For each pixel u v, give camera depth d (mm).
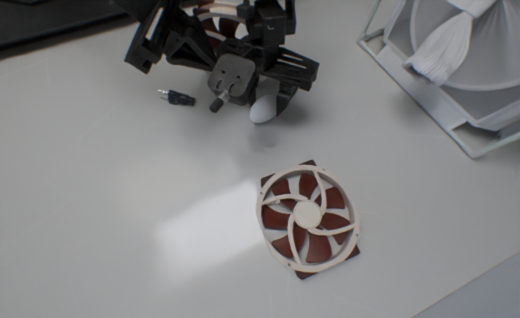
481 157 402
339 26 528
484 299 278
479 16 309
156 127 423
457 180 385
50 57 488
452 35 297
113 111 436
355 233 328
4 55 489
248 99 269
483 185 382
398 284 325
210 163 395
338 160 398
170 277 328
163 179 384
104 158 398
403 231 353
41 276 328
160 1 244
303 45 504
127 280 326
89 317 310
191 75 470
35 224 356
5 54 490
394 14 427
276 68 312
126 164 394
